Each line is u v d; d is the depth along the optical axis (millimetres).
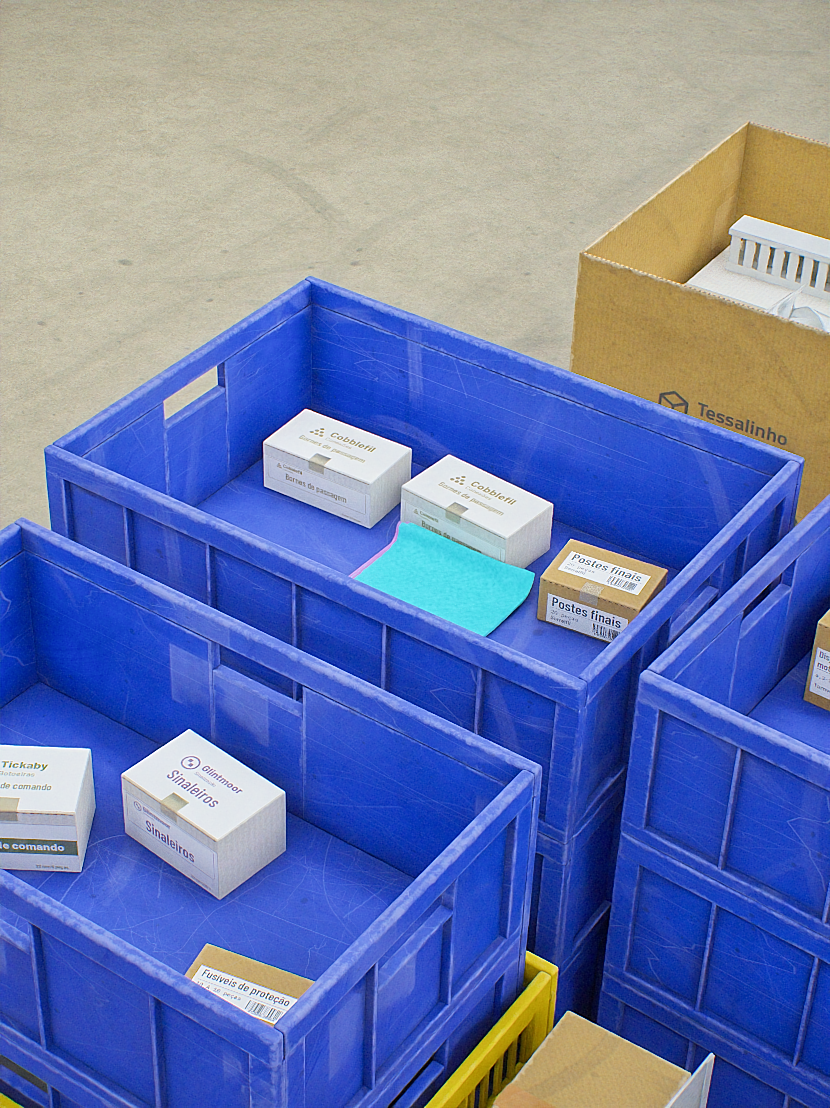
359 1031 1417
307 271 3468
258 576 1763
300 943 1580
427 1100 1579
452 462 2037
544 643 1900
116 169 3752
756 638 1771
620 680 1683
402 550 2001
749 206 2723
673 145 3899
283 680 1814
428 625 1656
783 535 1888
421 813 1596
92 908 1603
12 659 1779
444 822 1584
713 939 1710
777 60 4233
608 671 1627
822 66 4215
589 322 2409
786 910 1631
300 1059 1332
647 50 4257
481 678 1654
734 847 1645
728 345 2315
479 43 4262
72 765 1637
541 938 1772
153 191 3686
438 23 4340
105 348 3249
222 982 1487
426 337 2039
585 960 1851
